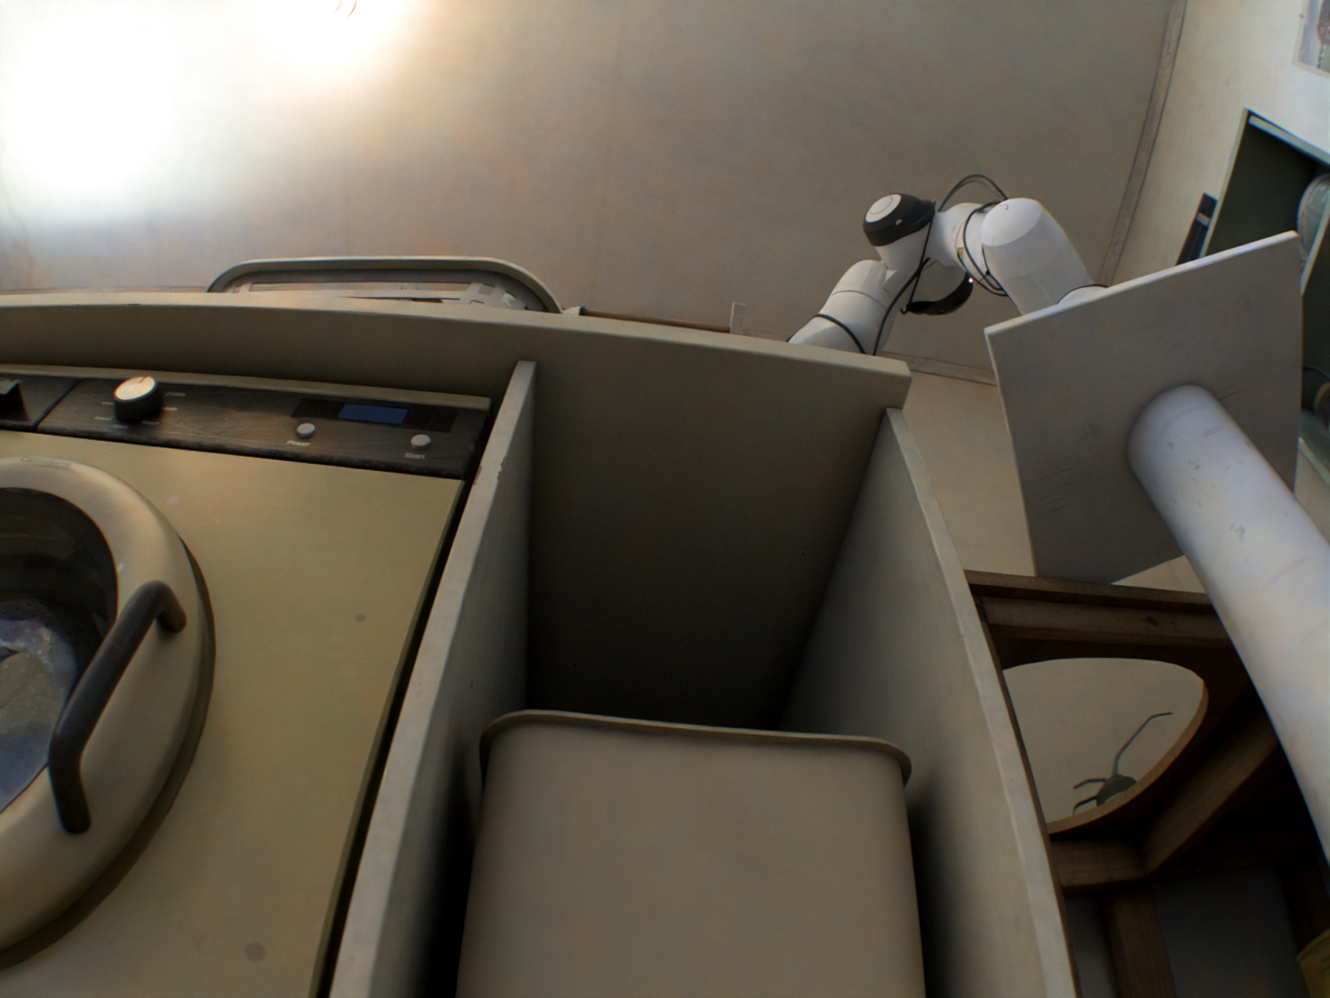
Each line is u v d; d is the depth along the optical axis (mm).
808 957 389
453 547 522
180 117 1918
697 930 398
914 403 2231
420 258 908
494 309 722
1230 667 803
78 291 2256
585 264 2261
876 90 1899
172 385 684
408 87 1922
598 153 2052
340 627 495
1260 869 1075
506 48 1861
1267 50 1257
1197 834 905
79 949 284
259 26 1767
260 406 671
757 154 2039
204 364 727
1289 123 1241
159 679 389
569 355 721
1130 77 1765
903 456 678
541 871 416
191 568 484
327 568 534
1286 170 1176
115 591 435
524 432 698
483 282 912
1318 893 949
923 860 506
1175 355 597
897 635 640
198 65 1819
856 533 793
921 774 542
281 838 372
